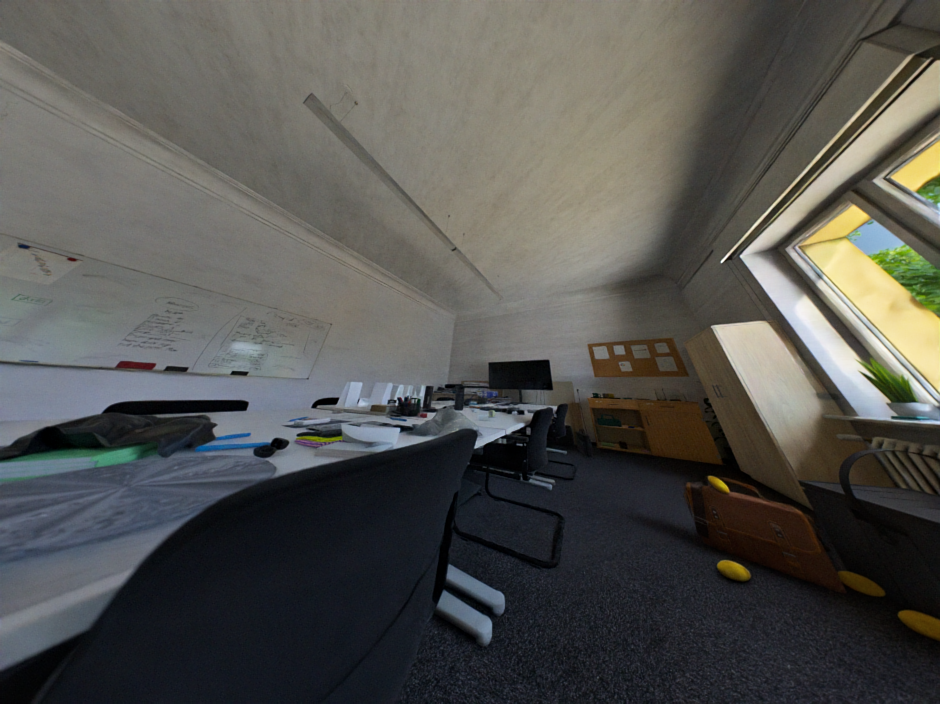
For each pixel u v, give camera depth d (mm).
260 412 1242
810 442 1484
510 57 1294
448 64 1329
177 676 144
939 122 1025
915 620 673
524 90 1432
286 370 2343
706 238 2495
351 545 215
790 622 687
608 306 3864
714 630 656
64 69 1405
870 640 642
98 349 1464
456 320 5625
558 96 1455
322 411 1402
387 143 1766
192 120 1655
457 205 2330
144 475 311
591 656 580
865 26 1037
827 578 819
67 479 288
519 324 4627
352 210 2441
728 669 561
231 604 156
